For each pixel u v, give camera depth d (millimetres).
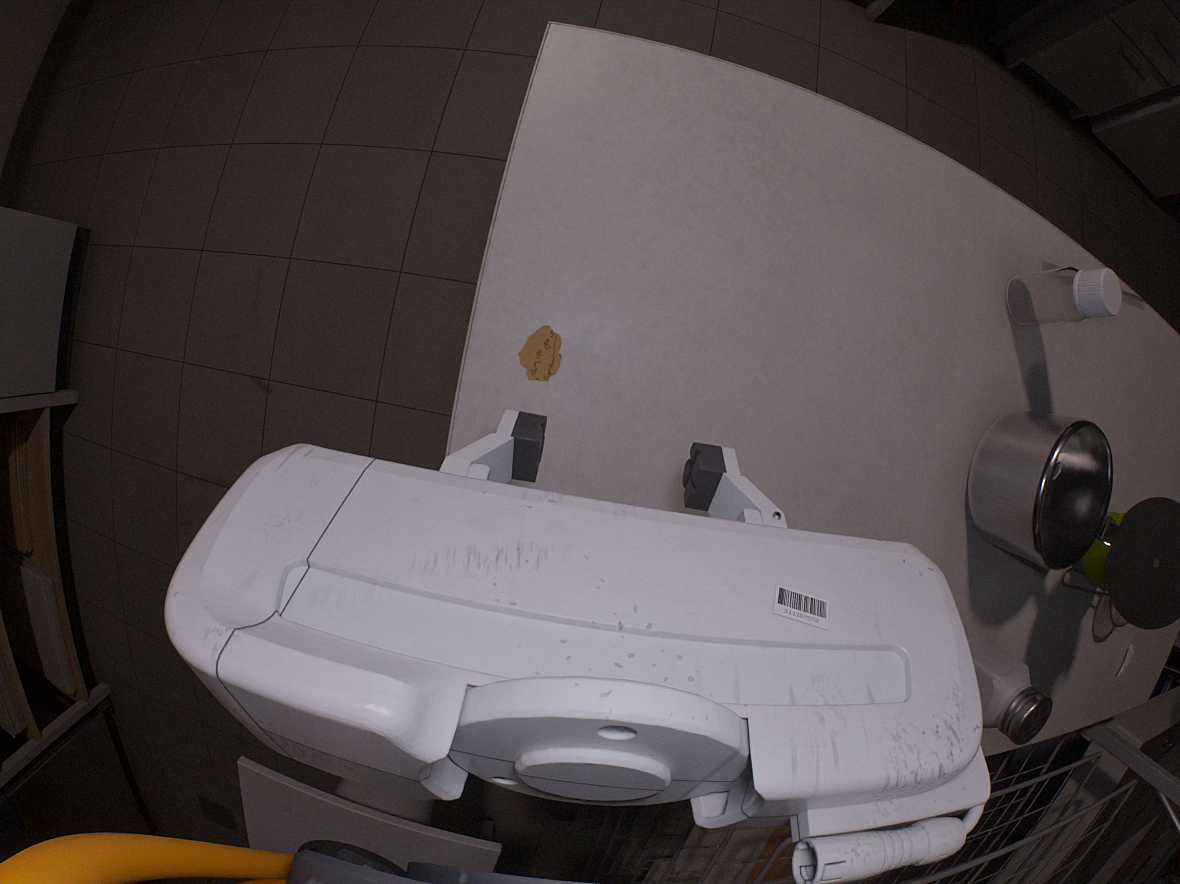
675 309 261
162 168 963
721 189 253
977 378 277
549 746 79
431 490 121
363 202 1032
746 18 1011
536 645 95
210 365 1056
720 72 243
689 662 96
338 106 990
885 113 1064
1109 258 1162
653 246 256
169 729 1190
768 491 277
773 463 275
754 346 266
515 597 100
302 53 954
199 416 1070
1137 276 1181
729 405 269
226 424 1079
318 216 1028
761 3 1005
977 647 288
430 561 104
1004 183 1106
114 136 923
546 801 1278
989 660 268
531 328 258
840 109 249
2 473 854
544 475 268
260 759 1217
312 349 1071
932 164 256
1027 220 264
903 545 130
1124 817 417
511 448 159
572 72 239
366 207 1035
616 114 244
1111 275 186
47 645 935
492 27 985
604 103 243
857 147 253
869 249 262
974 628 305
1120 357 286
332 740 73
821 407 273
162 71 908
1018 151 1093
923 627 105
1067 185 1116
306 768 1227
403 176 1030
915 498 285
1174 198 1148
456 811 1271
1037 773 870
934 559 292
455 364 1098
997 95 1064
